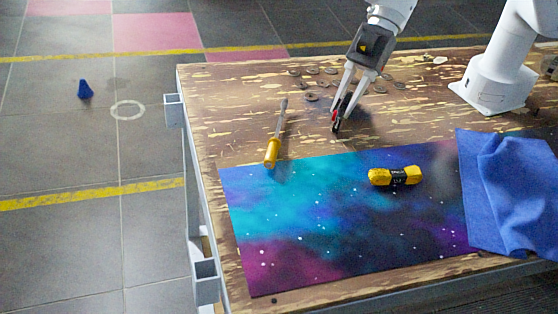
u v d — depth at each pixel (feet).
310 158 2.763
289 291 2.068
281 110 3.028
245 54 8.760
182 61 8.318
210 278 2.154
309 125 3.018
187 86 3.207
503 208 2.562
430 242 2.370
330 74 3.538
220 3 10.344
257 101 3.162
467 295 2.197
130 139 6.576
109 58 8.126
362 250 2.282
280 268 2.150
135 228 5.408
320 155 2.799
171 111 3.195
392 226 2.423
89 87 7.202
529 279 2.307
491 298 2.204
